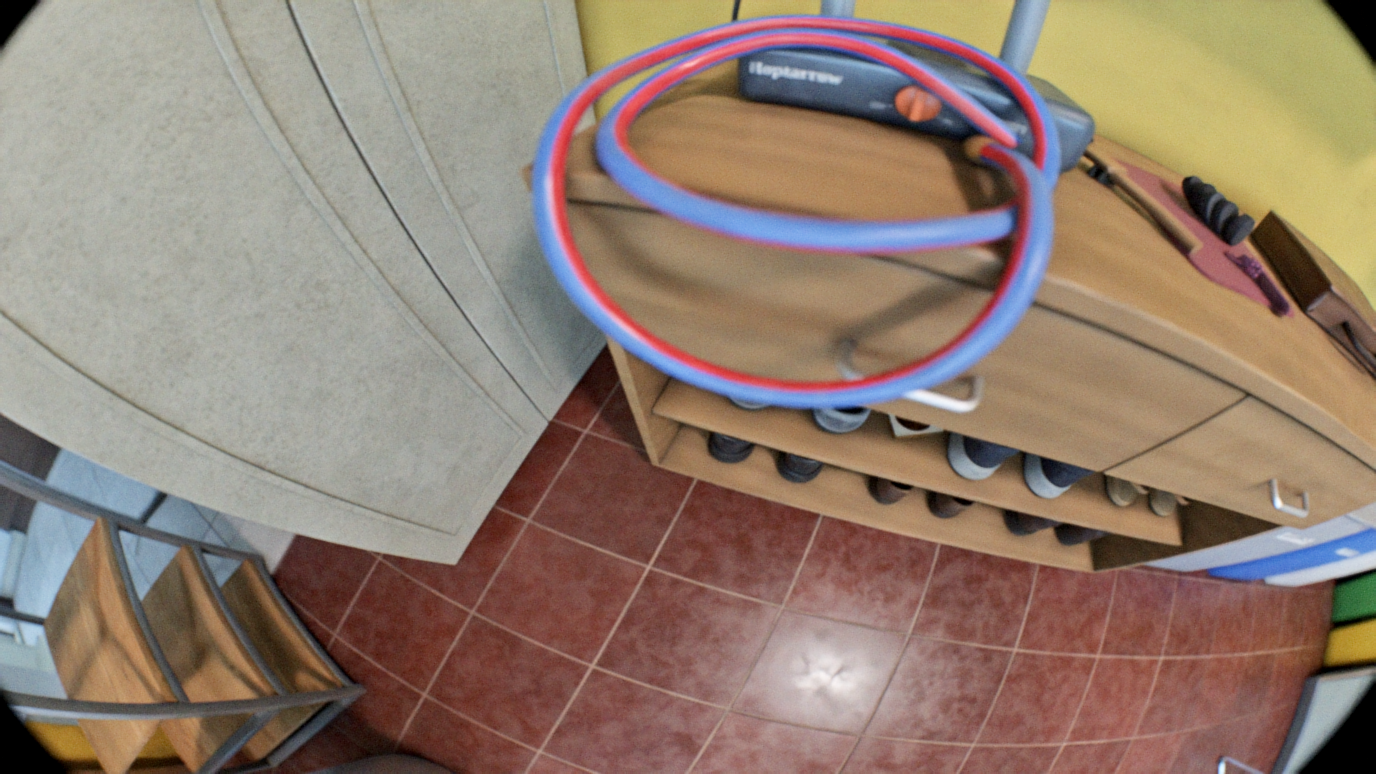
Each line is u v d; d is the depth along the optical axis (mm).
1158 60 204
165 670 227
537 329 714
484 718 570
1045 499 504
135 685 172
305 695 430
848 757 508
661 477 883
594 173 221
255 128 198
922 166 226
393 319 430
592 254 293
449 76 333
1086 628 591
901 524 727
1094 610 612
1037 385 242
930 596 699
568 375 873
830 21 225
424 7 249
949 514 695
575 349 865
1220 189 279
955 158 237
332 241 320
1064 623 611
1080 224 197
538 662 653
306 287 314
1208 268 175
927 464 554
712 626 698
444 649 656
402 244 400
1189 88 206
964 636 637
